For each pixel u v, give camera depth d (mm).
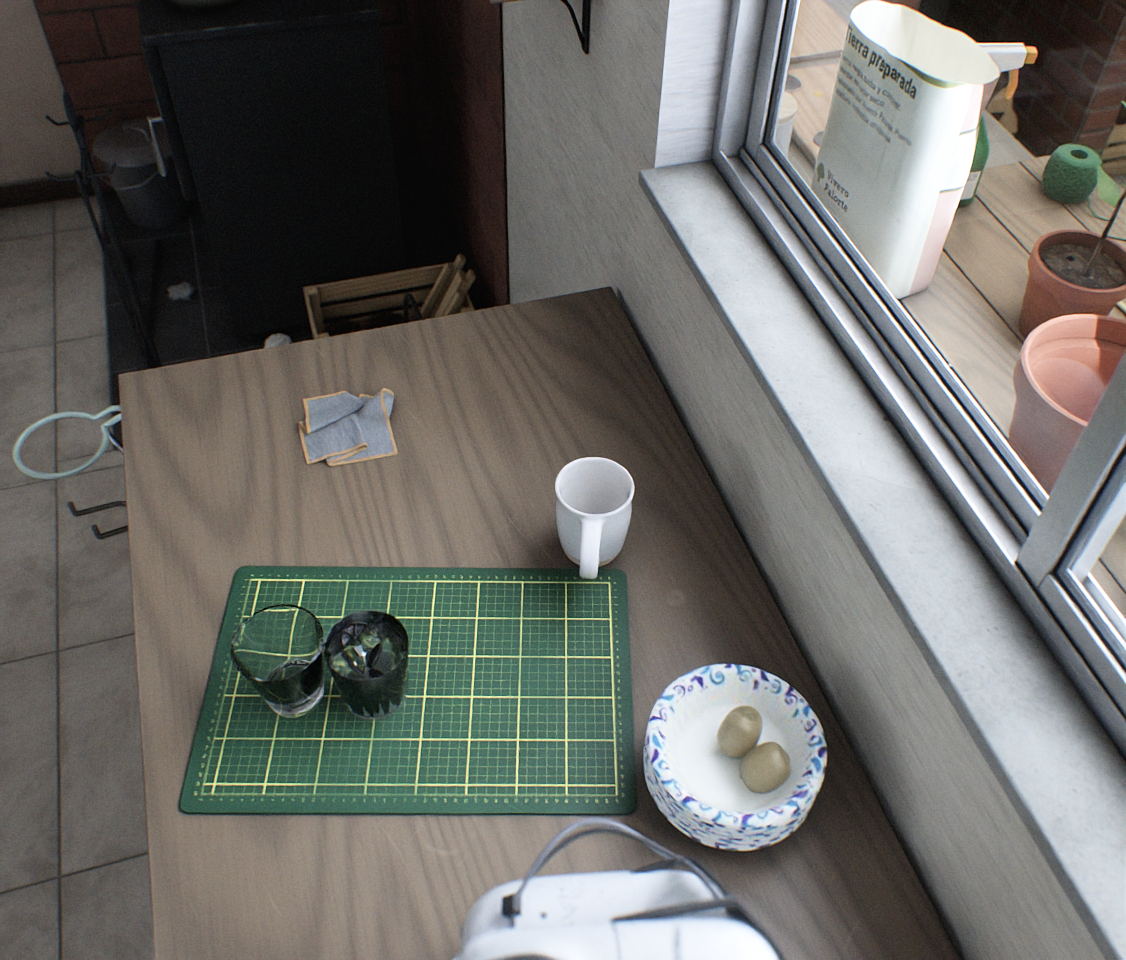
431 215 3008
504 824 1082
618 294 1648
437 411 1453
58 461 2393
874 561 985
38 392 2527
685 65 1288
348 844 1065
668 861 763
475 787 1104
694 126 1354
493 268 2522
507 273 2417
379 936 1009
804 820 1094
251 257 2472
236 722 1144
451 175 2806
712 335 1313
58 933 1741
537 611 1245
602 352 1538
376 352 1525
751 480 1288
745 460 1293
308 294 2526
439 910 1026
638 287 1549
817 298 1196
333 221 2469
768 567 1294
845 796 1112
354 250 2542
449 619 1235
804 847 1076
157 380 1477
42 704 2004
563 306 1601
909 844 1088
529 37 1826
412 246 2915
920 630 934
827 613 1160
